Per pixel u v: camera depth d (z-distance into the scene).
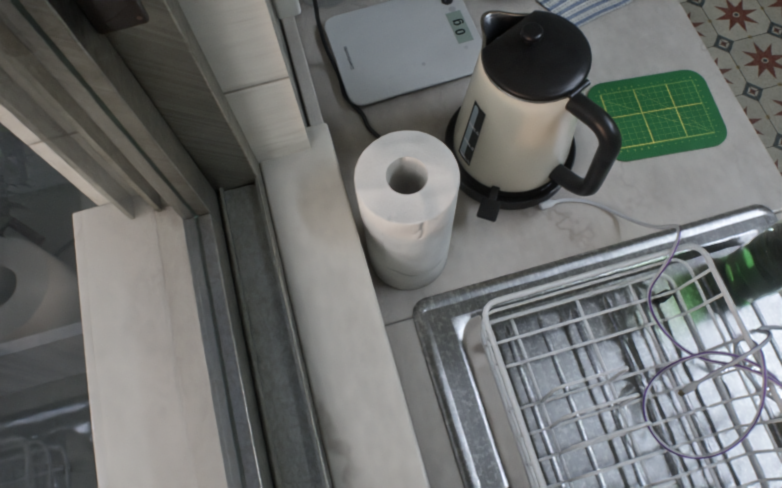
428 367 0.738
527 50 0.634
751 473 0.685
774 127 1.859
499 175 0.755
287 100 0.571
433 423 0.715
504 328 0.757
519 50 0.634
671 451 0.669
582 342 0.747
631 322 0.754
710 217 0.794
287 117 0.596
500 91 0.636
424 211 0.569
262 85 0.540
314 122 0.813
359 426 0.553
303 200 0.639
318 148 0.661
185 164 0.516
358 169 0.588
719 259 0.780
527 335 0.726
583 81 0.628
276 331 0.567
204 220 0.562
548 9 0.929
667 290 0.745
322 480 0.510
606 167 0.664
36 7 0.309
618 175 0.824
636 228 0.795
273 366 0.555
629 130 0.846
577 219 0.803
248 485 0.476
